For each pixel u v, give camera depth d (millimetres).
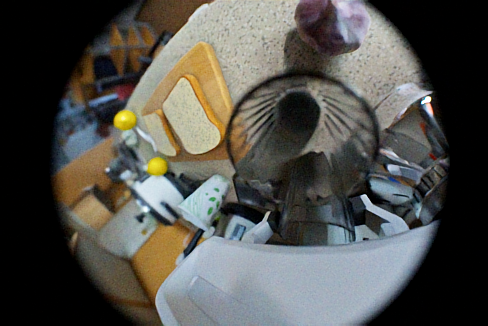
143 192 290
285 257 52
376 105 74
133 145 400
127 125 248
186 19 634
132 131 354
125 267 302
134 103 240
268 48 88
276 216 106
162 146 240
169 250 433
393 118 54
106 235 516
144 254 413
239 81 121
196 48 96
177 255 410
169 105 150
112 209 792
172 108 152
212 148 168
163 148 244
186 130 168
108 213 668
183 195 391
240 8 68
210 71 110
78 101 854
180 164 315
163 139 218
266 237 99
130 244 457
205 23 85
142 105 228
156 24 697
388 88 61
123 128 244
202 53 99
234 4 66
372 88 69
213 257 73
